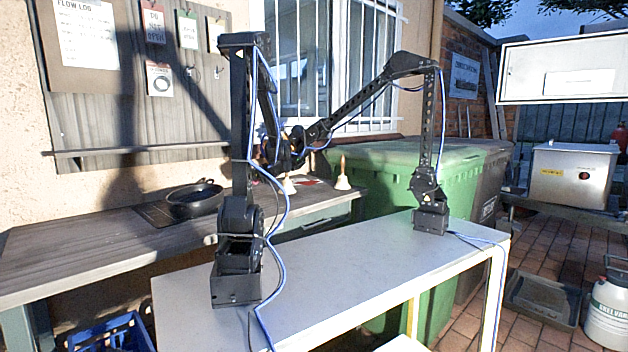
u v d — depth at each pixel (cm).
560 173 186.2
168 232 80.9
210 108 121.5
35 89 85.6
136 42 100.0
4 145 82.7
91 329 94.9
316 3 152.4
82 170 92.8
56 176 91.6
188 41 108.5
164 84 105.2
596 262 225.8
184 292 58.6
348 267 67.9
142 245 72.7
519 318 163.7
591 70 136.3
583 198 179.6
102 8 89.6
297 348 47.6
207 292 58.5
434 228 86.1
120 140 100.7
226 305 53.7
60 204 93.2
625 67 131.8
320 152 174.8
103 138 97.2
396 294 60.3
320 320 50.2
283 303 54.9
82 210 97.4
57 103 88.0
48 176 90.2
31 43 83.7
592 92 137.3
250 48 54.2
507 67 156.1
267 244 61.0
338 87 180.9
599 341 143.1
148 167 109.8
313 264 69.4
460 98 319.9
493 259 88.7
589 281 199.7
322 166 177.8
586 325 150.1
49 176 90.4
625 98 133.8
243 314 51.9
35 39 82.8
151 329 117.0
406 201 121.7
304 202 108.7
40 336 90.8
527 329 155.1
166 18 105.4
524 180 517.9
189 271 66.6
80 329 101.7
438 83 276.0
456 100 312.8
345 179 128.9
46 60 82.5
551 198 191.4
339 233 87.9
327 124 105.8
